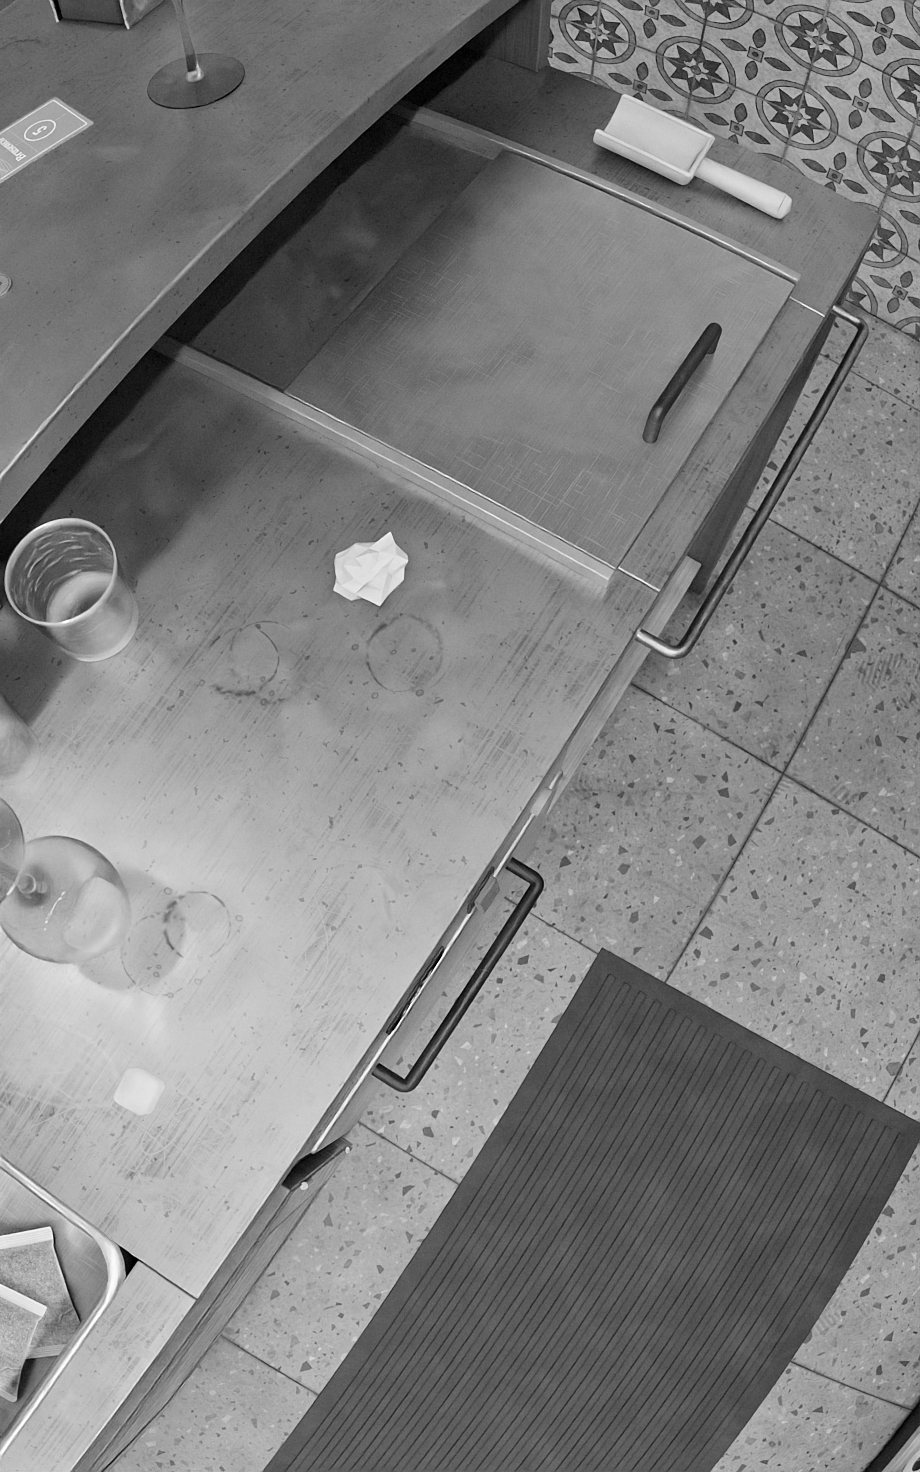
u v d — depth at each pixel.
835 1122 1.534
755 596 1.790
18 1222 0.826
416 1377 1.433
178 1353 0.832
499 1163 1.528
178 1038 0.723
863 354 1.942
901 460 1.870
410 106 0.958
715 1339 1.437
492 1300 1.469
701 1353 1.431
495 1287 1.475
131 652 0.806
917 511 1.838
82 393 0.675
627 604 0.812
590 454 0.837
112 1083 0.713
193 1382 1.431
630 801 1.690
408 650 0.803
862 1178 1.504
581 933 1.632
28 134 0.748
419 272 0.894
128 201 0.718
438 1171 1.531
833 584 1.796
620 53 1.727
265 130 0.737
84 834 0.765
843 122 1.586
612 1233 1.495
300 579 0.821
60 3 0.777
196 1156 0.699
